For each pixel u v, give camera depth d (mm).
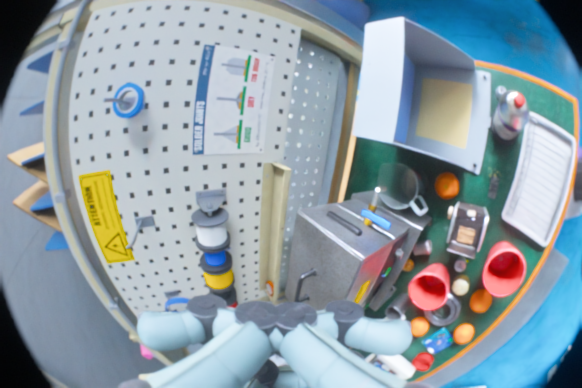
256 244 450
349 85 484
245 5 202
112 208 211
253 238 438
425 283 391
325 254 287
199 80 235
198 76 231
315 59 393
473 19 334
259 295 539
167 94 214
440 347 312
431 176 383
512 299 165
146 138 221
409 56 307
